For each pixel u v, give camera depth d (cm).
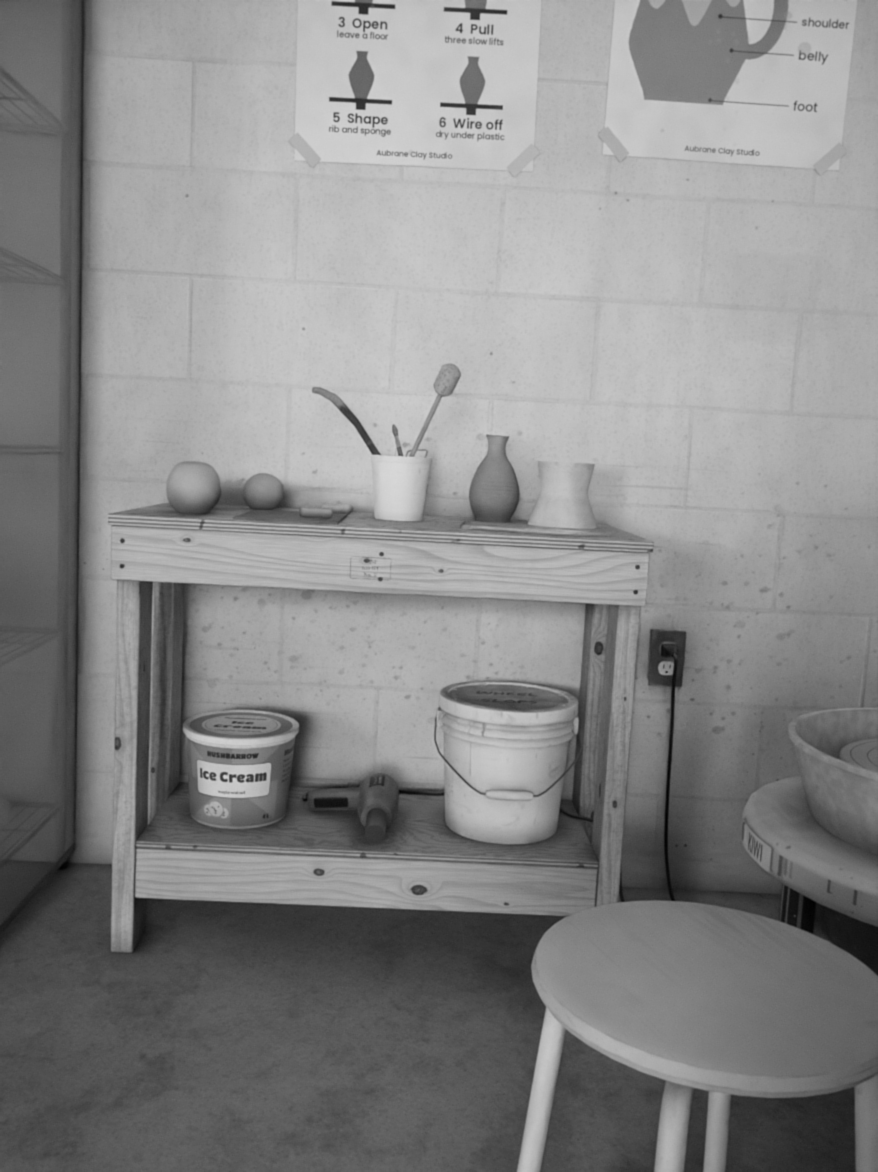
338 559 171.5
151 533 170.5
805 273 208.3
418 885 182.6
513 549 171.7
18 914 195.6
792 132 204.8
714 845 222.4
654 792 220.7
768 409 211.4
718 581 215.5
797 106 204.3
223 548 170.9
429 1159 133.8
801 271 208.2
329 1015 166.4
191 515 175.2
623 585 172.7
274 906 204.6
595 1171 133.3
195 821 191.8
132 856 180.9
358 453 211.2
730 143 204.9
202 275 206.5
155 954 183.1
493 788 186.7
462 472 212.0
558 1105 146.4
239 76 202.1
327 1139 136.6
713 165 205.5
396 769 219.2
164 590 200.2
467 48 202.0
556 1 201.4
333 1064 153.3
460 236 206.3
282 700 217.1
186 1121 138.8
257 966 180.8
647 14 201.8
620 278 207.8
